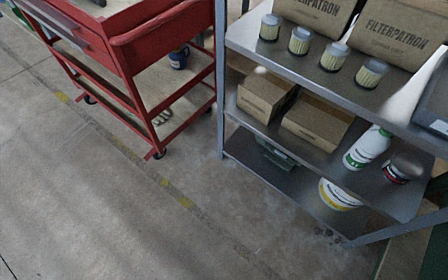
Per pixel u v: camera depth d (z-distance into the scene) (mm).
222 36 742
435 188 1044
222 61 825
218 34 748
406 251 1035
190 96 1490
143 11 750
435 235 891
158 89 1161
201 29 1058
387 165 876
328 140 896
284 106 1028
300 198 1234
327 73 668
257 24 788
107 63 856
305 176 1303
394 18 612
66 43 1332
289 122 958
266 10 836
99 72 1214
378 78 603
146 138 1289
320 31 759
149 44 874
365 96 624
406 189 871
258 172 1308
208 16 1047
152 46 890
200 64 1268
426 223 726
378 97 623
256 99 934
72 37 858
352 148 856
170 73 1224
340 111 973
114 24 698
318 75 662
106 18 671
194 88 1528
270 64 699
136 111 1052
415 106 609
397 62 679
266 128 1003
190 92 1509
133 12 725
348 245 1162
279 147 970
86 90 1460
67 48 1309
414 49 632
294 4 753
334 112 969
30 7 955
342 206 1129
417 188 874
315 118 952
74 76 1514
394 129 585
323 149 946
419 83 656
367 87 633
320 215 1189
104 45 756
